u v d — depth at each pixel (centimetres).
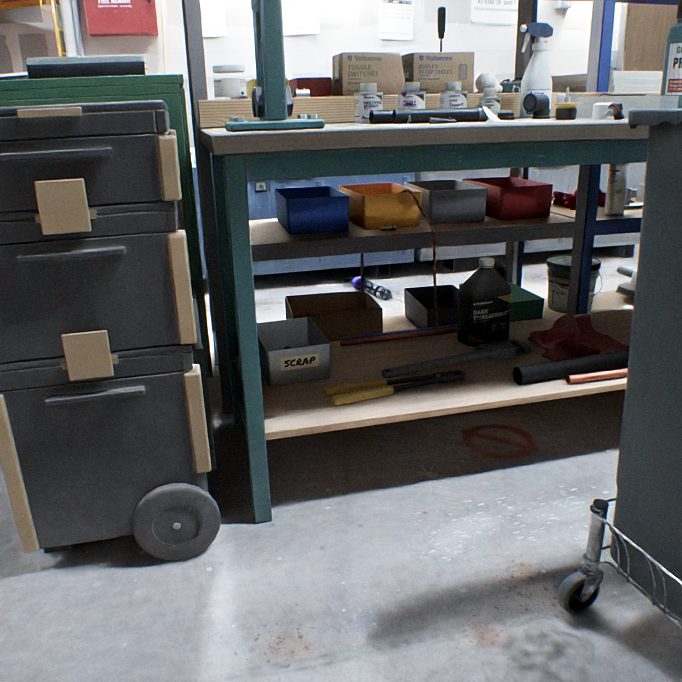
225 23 353.6
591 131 130.0
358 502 152.2
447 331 197.2
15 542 140.3
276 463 170.2
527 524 142.0
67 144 105.4
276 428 142.1
